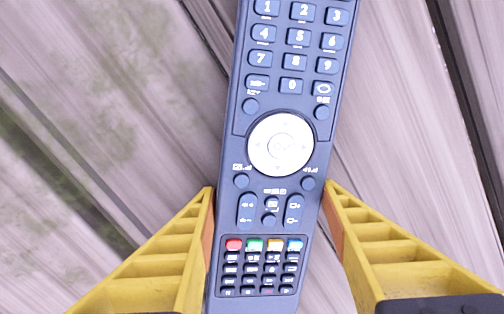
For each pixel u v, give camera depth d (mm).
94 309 111
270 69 144
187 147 173
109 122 162
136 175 173
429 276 112
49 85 152
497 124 199
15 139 166
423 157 199
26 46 145
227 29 163
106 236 190
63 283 188
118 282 115
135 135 166
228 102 148
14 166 161
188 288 111
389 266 113
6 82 148
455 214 219
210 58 159
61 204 172
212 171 179
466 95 201
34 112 154
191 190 181
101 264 188
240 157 156
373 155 192
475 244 231
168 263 126
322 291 223
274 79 146
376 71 175
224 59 666
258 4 133
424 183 205
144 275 128
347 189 198
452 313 94
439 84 184
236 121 150
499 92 192
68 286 189
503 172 213
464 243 229
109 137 164
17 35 143
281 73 146
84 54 149
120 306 118
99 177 170
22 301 188
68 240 180
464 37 177
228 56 665
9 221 171
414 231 218
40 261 181
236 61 141
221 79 163
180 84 161
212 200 168
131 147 168
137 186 175
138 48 152
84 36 147
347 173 194
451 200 214
